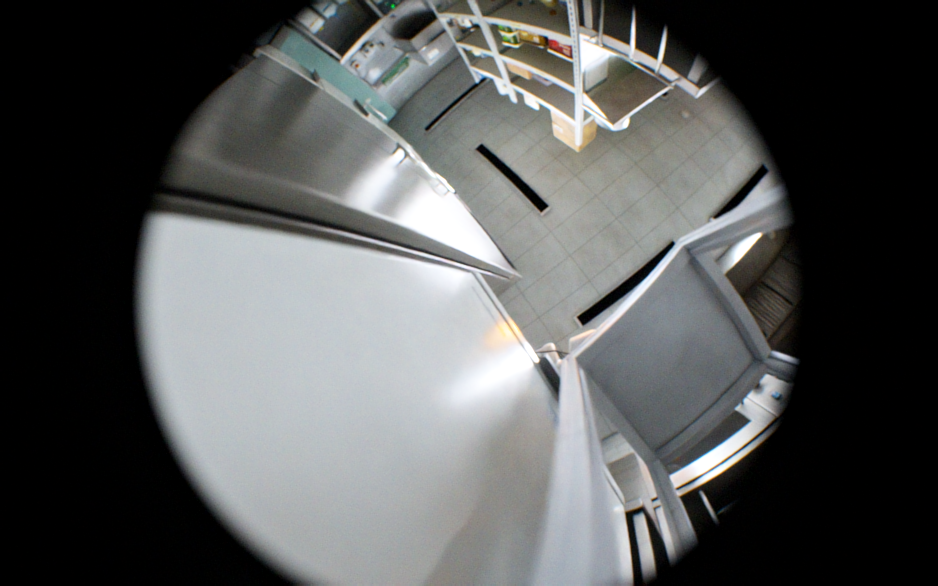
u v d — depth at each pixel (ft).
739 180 3.165
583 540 0.225
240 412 0.236
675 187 4.382
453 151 7.723
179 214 0.349
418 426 0.561
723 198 3.591
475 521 0.438
